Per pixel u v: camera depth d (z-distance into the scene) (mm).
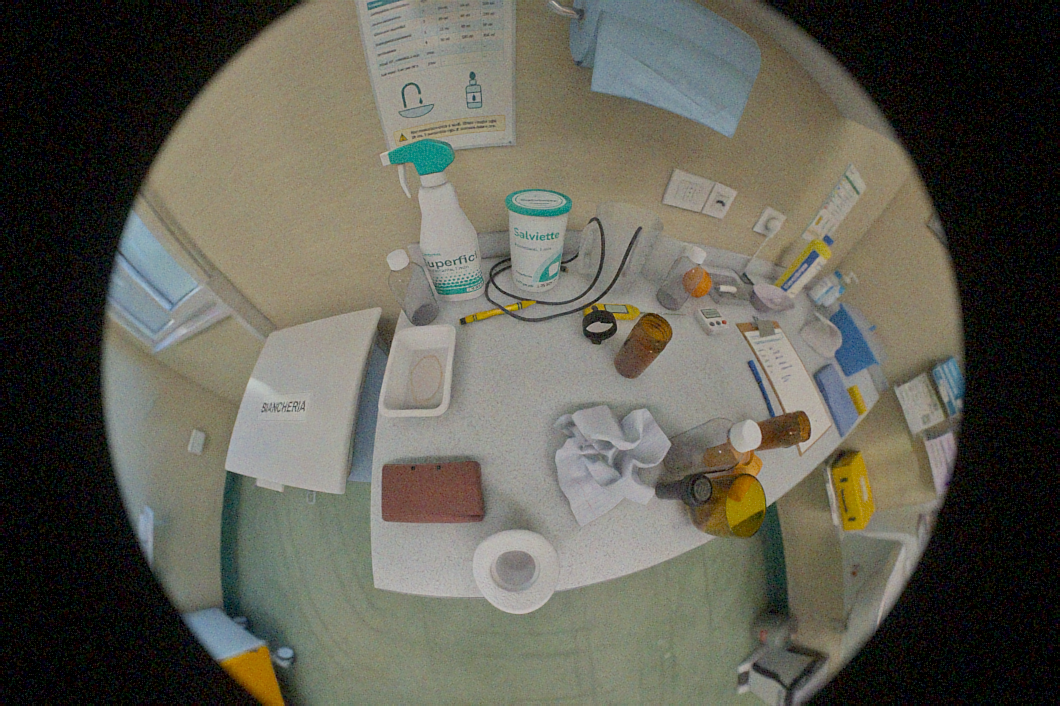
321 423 309
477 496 228
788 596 485
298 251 335
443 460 266
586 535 226
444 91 182
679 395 319
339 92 129
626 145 281
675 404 312
